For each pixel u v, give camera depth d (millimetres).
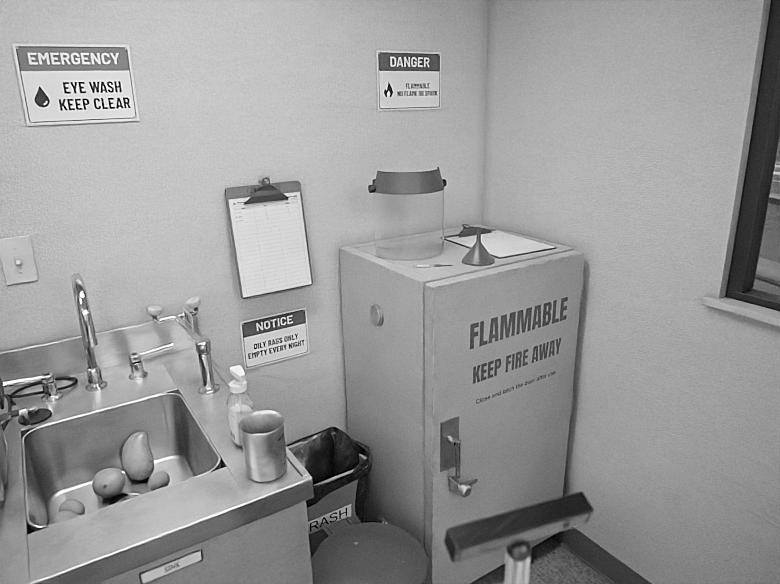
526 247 1763
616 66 1570
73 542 914
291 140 1673
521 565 632
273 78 1599
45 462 1268
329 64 1677
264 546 1079
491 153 2049
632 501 1798
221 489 1039
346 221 1840
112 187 1446
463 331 1536
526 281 1622
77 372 1495
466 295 1509
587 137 1694
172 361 1561
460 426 1624
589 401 1875
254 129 1606
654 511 1734
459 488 1620
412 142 1900
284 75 1613
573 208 1787
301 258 1735
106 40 1358
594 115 1660
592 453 1905
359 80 1742
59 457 1287
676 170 1481
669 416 1632
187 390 1402
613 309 1730
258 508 1013
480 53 1960
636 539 1811
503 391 1686
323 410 1976
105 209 1450
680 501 1650
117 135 1423
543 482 1917
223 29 1495
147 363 1552
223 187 1600
